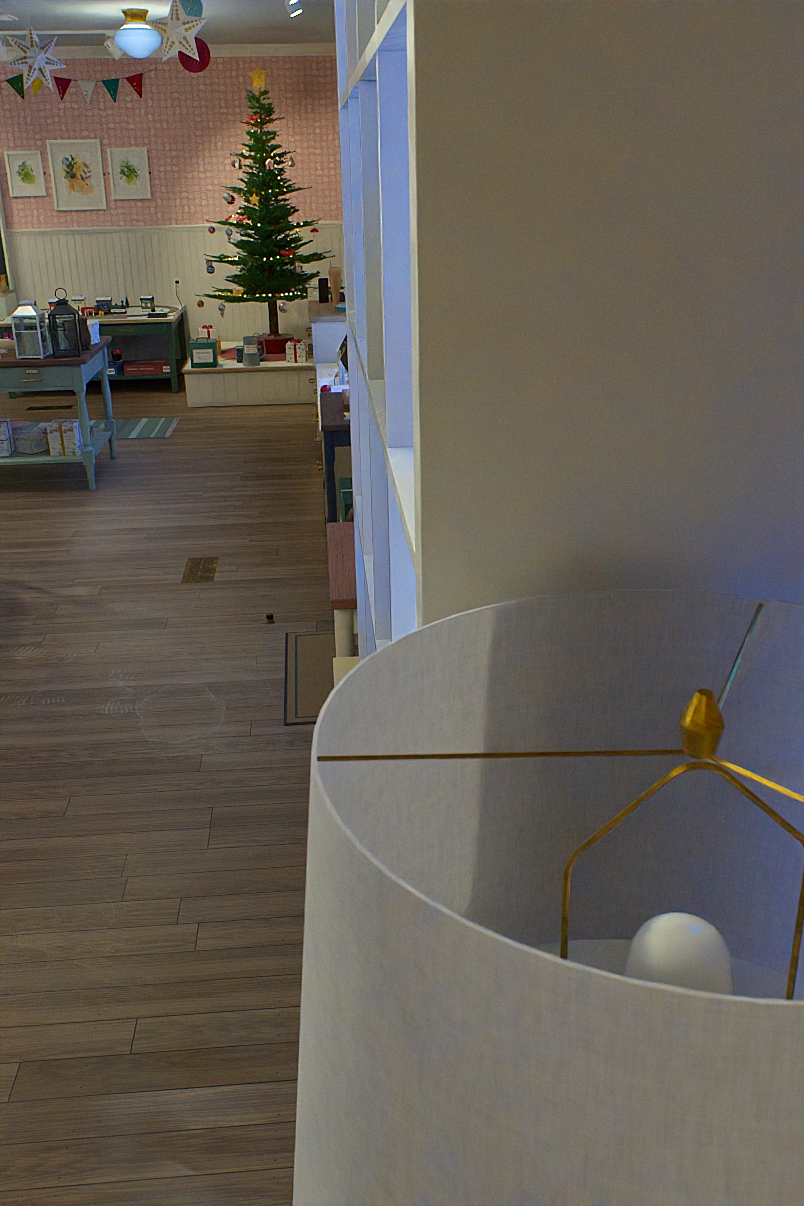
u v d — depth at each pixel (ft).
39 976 8.550
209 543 18.277
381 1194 1.528
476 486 2.293
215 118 30.667
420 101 2.013
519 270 2.139
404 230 3.327
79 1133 7.152
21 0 21.349
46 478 22.307
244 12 23.643
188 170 31.104
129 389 31.082
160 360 31.115
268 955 8.728
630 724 2.422
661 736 2.428
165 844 10.184
